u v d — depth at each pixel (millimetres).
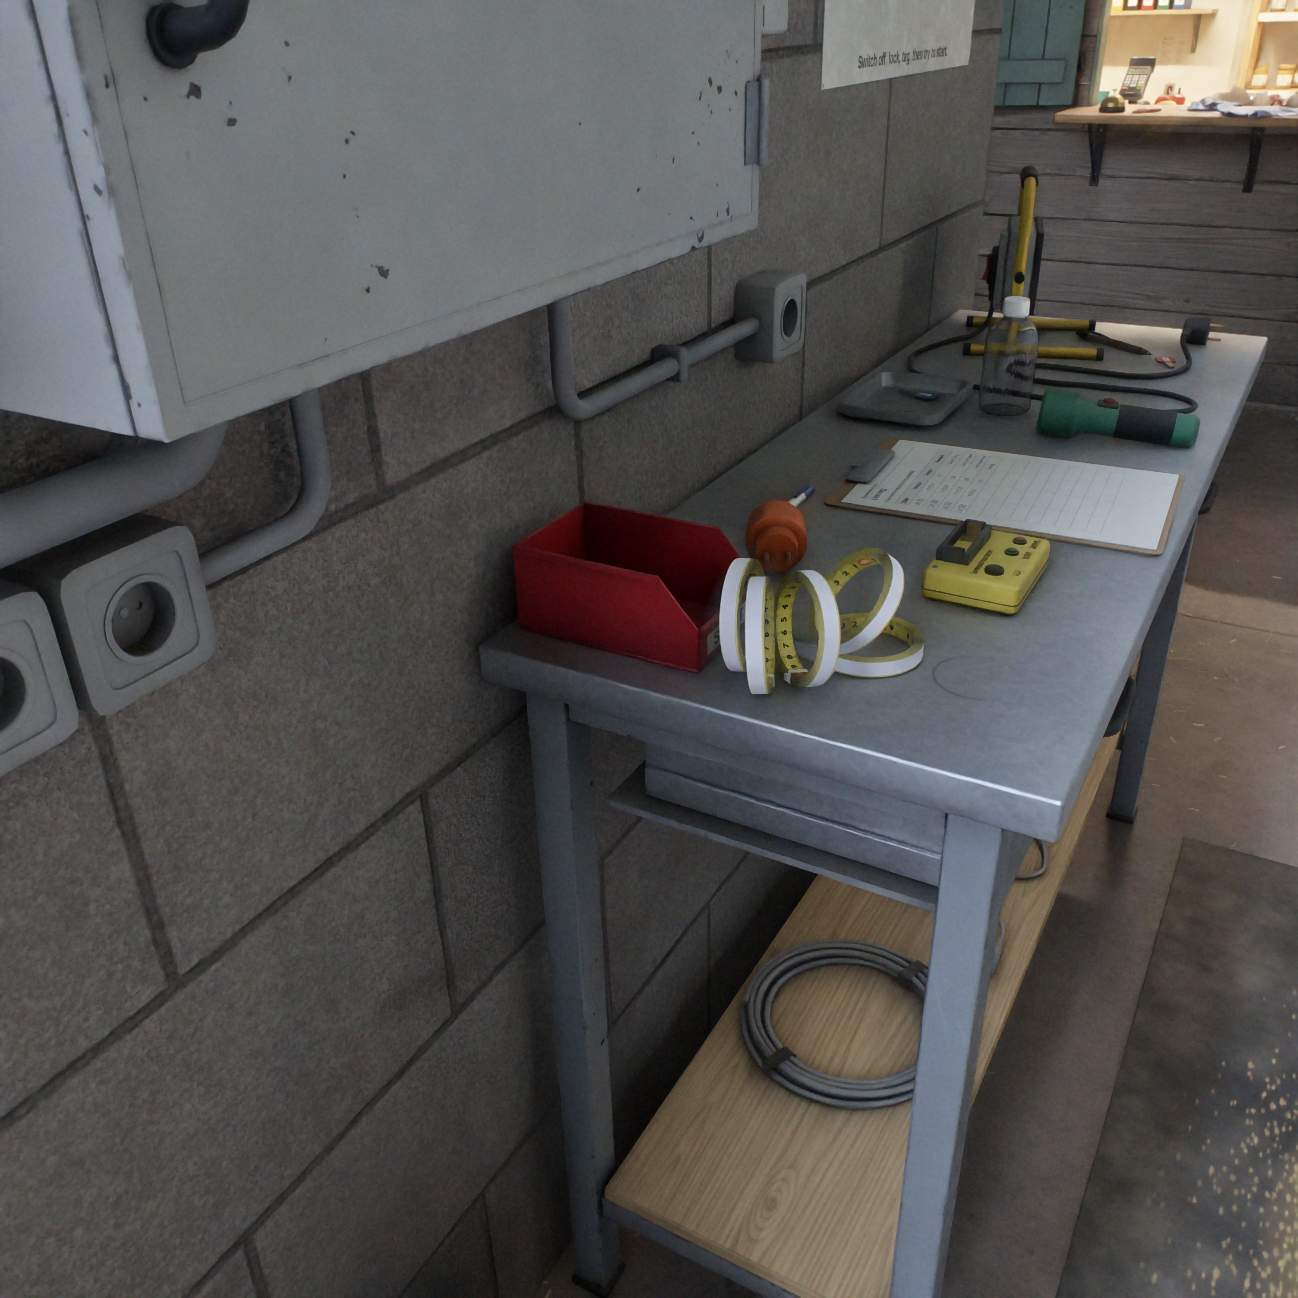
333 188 502
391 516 838
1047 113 4087
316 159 490
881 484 1221
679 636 883
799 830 965
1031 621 954
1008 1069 1619
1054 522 1121
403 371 815
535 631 956
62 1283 729
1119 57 6386
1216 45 6148
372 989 944
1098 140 4038
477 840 1031
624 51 666
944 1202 994
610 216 691
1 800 619
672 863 1424
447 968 1035
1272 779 2198
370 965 935
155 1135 770
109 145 409
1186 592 2893
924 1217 1014
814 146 1324
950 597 976
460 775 986
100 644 597
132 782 690
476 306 601
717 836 998
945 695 856
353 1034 935
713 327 1207
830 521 1148
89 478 566
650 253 739
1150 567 1038
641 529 986
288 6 461
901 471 1254
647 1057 1493
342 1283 1000
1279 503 3379
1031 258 1604
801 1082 1359
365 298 533
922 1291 1058
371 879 911
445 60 543
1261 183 3862
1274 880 1941
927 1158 980
